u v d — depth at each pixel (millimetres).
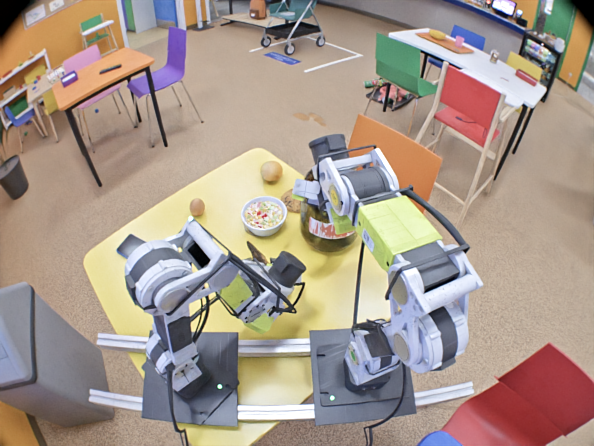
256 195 978
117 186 2077
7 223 1882
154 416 565
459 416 854
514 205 2047
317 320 750
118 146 2368
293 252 860
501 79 1752
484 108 1372
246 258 769
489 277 1688
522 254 1788
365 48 3686
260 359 692
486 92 1307
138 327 720
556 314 1525
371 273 826
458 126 1608
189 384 553
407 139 1049
